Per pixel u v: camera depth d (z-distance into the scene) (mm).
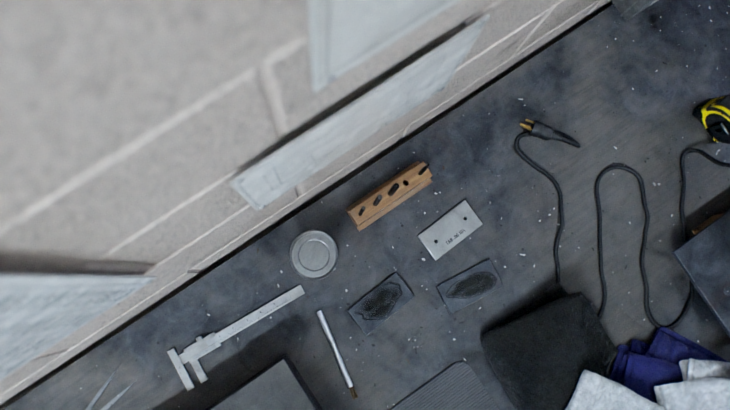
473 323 1048
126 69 278
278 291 1034
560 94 1102
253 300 1030
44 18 212
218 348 1018
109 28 241
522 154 1079
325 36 385
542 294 1044
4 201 324
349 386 1016
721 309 1028
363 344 1033
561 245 1072
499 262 1062
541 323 1002
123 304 862
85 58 250
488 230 1067
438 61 614
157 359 1011
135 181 426
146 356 1010
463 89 1022
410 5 433
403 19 453
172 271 865
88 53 248
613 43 1119
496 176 1079
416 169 1038
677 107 1113
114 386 1002
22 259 428
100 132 320
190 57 306
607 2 1151
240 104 415
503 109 1093
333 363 1027
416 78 623
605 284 1062
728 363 1041
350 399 1022
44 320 574
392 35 472
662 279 1076
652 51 1122
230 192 637
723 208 1097
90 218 438
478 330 1048
